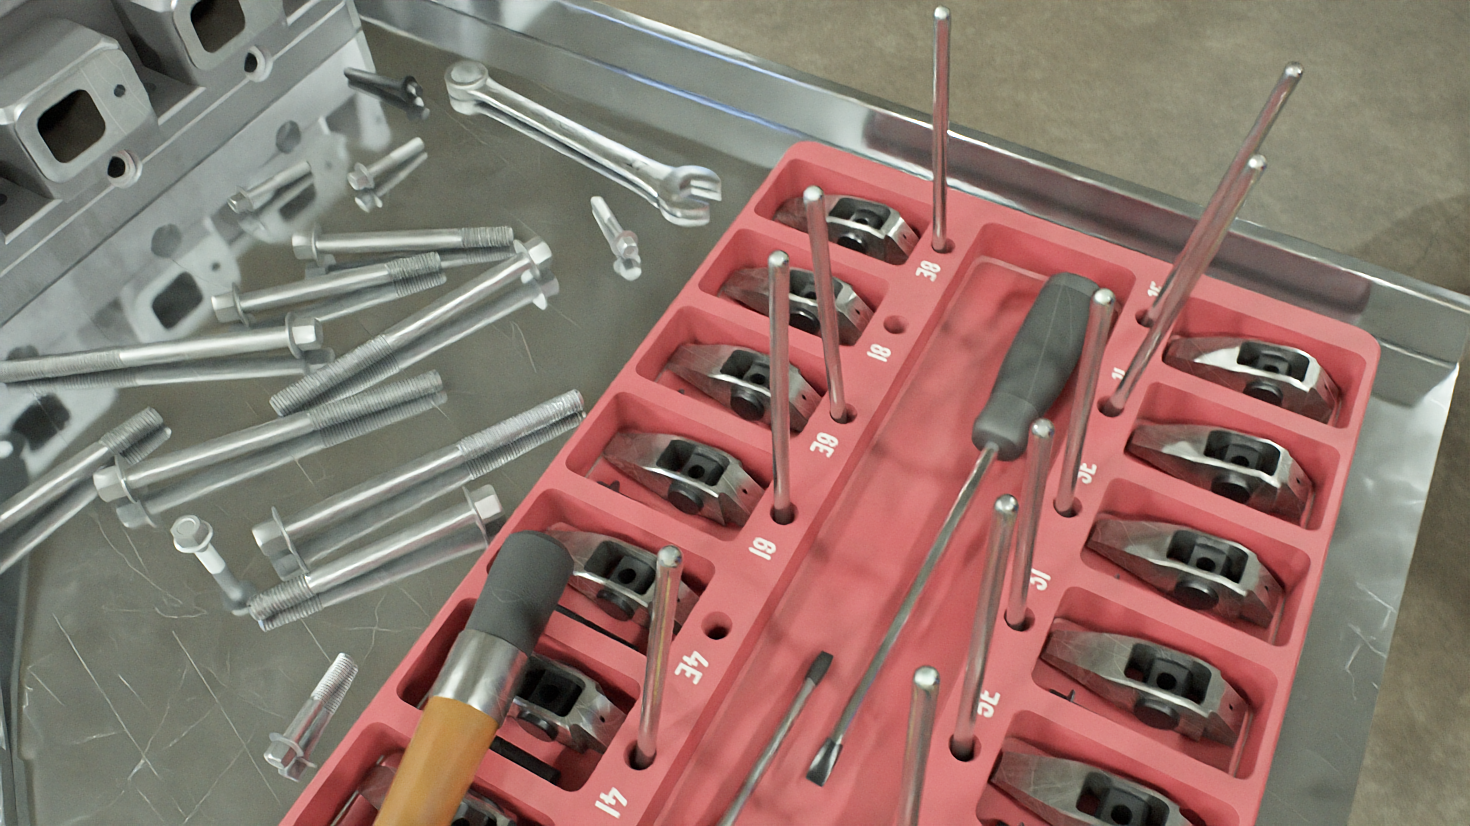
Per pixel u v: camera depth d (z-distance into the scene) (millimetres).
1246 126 2097
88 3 671
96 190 669
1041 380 566
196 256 677
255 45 739
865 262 613
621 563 525
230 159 727
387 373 625
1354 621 534
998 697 469
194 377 624
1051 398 570
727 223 690
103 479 562
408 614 540
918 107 2135
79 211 664
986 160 678
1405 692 1459
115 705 515
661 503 563
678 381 608
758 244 635
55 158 646
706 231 687
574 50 786
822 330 497
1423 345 622
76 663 527
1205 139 2077
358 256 677
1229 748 489
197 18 726
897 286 603
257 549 561
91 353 617
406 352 633
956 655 511
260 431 585
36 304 656
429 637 487
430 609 541
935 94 531
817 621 521
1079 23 2282
